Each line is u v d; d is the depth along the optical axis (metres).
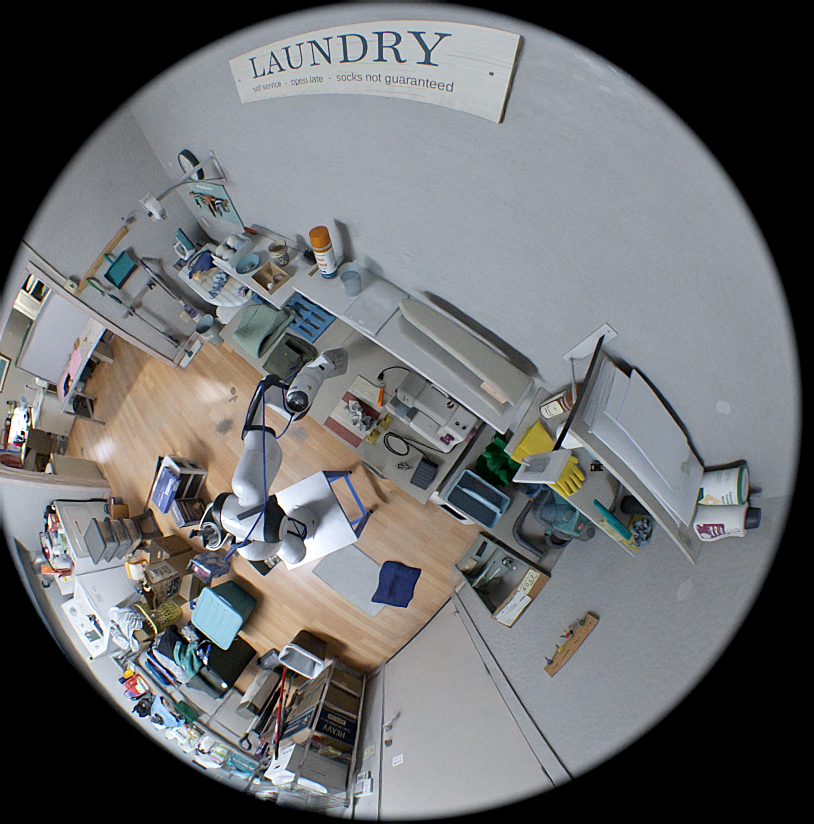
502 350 0.836
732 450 0.299
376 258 0.839
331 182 0.600
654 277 0.287
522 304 0.611
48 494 1.008
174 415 2.224
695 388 0.345
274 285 0.968
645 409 0.429
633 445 0.427
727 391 0.260
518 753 0.310
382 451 1.264
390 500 2.091
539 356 0.727
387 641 1.802
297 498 1.246
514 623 1.049
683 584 0.382
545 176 0.294
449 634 1.451
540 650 0.757
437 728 0.695
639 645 0.375
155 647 1.086
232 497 0.615
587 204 0.285
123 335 1.517
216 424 2.210
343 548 1.996
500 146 0.291
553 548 1.168
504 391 0.715
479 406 0.820
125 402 2.251
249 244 1.005
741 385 0.216
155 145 0.632
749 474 0.251
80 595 0.871
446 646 1.352
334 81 0.253
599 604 0.691
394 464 1.252
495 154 0.312
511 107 0.206
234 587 1.807
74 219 0.502
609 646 0.485
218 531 1.750
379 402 1.282
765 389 0.150
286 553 0.834
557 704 0.432
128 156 0.555
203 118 0.419
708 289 0.198
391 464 1.252
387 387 1.332
